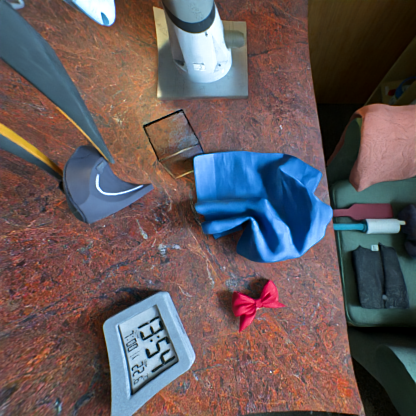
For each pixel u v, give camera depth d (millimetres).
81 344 363
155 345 343
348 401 351
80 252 395
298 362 360
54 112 460
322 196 431
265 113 475
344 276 682
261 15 537
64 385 354
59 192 422
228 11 537
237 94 474
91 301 376
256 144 456
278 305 375
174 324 345
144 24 518
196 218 415
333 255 404
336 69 1101
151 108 472
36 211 412
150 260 394
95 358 358
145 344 343
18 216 410
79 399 350
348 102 1321
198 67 447
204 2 386
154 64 499
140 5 526
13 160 433
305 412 957
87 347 362
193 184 431
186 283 386
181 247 401
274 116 473
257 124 467
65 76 236
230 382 351
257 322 373
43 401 352
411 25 1004
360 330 696
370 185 677
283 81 497
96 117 463
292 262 399
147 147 449
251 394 348
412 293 660
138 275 388
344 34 967
